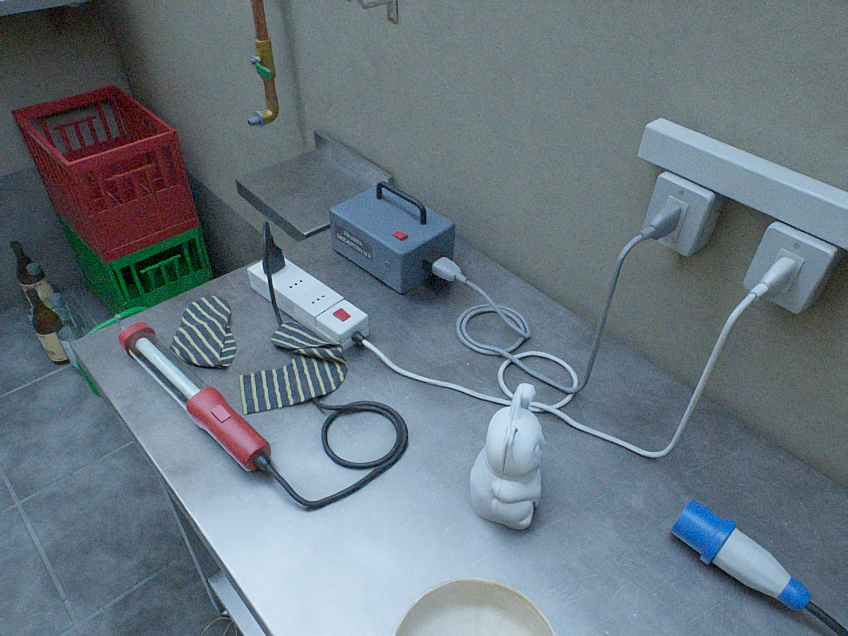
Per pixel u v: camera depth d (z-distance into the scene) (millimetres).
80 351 915
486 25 885
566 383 891
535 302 1014
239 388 872
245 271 1053
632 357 930
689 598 678
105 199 1809
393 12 1011
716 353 665
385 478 774
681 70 708
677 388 889
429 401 862
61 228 2220
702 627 657
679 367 893
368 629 647
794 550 720
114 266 1931
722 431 837
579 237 926
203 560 1319
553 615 661
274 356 916
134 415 835
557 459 799
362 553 705
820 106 623
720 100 690
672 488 773
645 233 714
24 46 1883
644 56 733
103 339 933
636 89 757
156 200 1913
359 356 920
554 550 712
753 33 639
